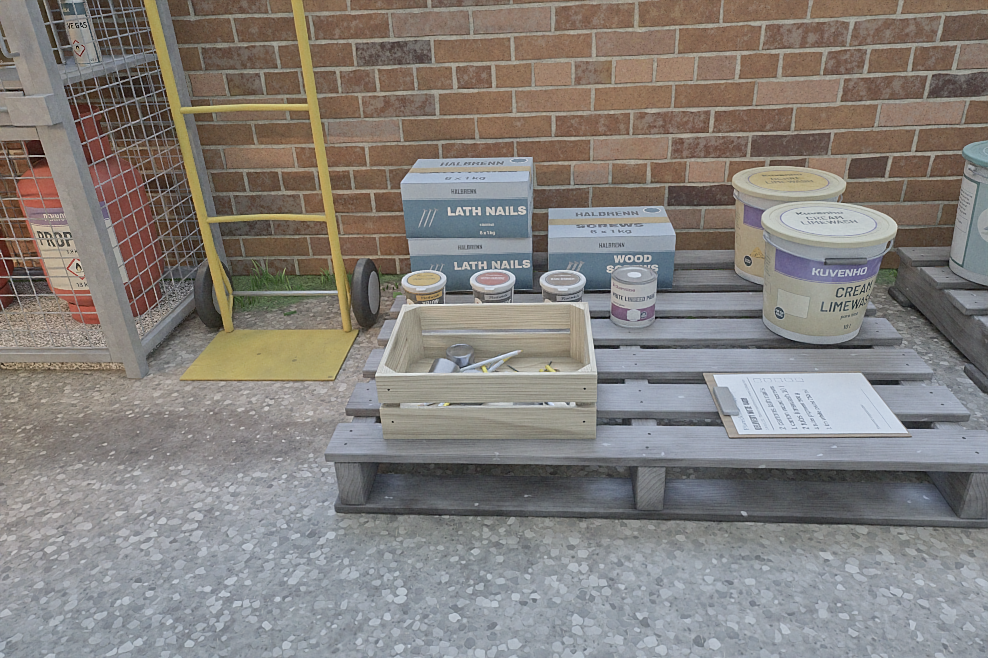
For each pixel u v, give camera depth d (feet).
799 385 4.892
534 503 4.584
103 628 3.979
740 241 6.372
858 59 6.785
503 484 4.759
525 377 4.313
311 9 6.961
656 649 3.696
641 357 5.338
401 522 4.596
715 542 4.328
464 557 4.307
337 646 3.798
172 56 6.893
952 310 6.100
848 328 5.336
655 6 6.714
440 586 4.120
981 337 5.692
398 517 4.638
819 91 6.934
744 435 4.434
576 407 4.393
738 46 6.812
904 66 6.783
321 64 7.181
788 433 4.429
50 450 5.466
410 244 6.338
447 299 6.379
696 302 6.104
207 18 7.075
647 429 4.547
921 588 3.972
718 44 6.817
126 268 6.884
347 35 7.040
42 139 5.454
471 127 7.340
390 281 7.988
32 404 6.055
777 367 5.132
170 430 5.623
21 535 4.663
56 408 5.982
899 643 3.676
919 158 7.140
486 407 4.437
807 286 5.189
